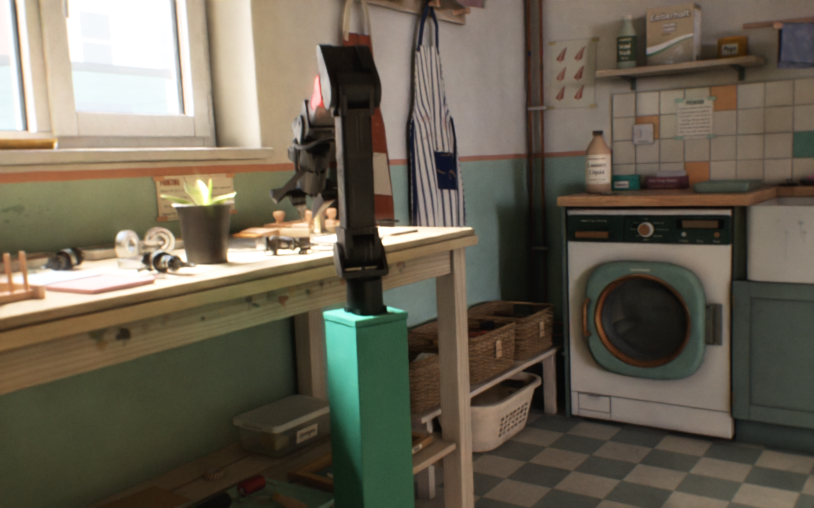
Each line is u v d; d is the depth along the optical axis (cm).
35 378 118.6
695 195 287.0
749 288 283.2
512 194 374.9
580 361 322.1
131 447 204.3
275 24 242.1
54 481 187.2
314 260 163.3
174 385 214.7
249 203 235.1
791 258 273.3
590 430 313.3
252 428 214.0
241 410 235.1
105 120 212.9
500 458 287.8
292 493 190.2
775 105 326.1
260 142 238.2
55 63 201.0
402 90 298.0
